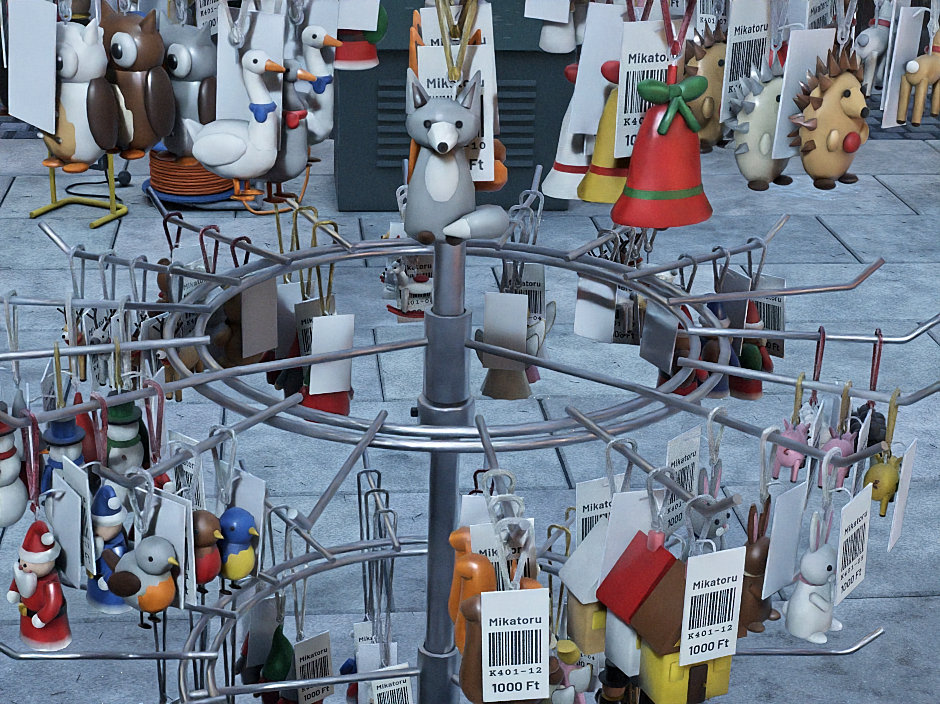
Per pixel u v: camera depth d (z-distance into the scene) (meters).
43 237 4.024
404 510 2.764
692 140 0.435
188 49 0.480
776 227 0.719
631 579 0.511
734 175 4.721
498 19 4.129
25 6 0.445
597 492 0.538
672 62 0.429
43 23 0.443
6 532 2.653
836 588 0.524
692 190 0.439
